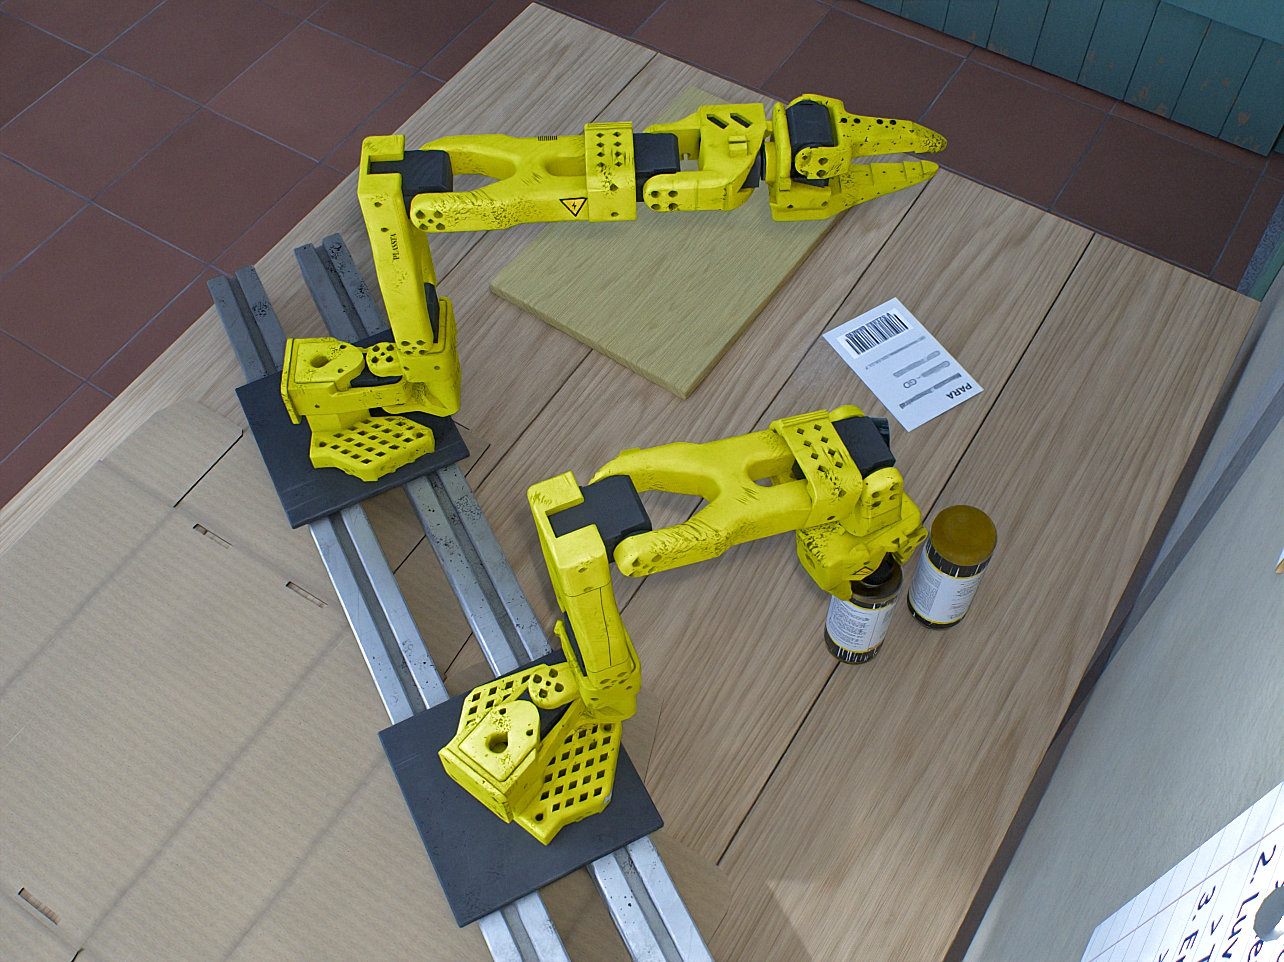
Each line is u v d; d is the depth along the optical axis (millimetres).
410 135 1175
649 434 992
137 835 823
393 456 904
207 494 963
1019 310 1055
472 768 725
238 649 894
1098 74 2398
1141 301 1059
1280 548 436
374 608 873
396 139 743
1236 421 862
